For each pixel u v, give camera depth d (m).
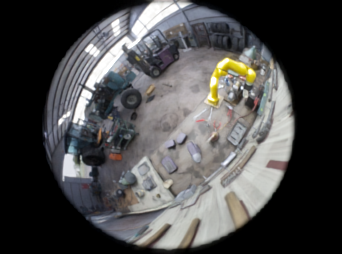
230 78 0.747
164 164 0.806
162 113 2.399
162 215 0.298
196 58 2.584
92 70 5.029
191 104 1.988
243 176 0.175
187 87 2.250
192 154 0.528
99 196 3.645
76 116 6.459
